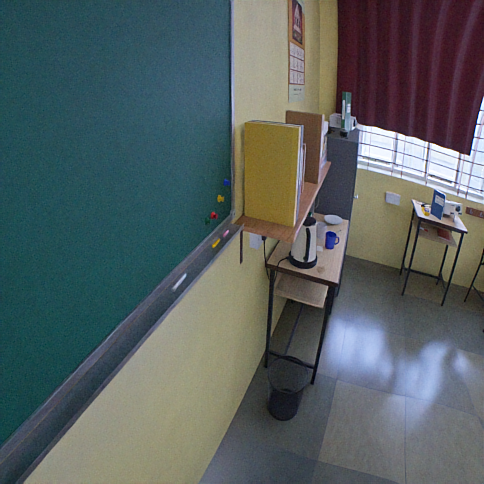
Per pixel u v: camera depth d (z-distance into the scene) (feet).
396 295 8.346
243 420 5.322
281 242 5.976
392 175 8.700
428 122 7.073
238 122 3.494
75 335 1.580
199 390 3.644
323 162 6.208
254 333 5.720
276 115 4.876
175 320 2.846
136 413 2.370
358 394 5.585
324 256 5.499
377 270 9.587
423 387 5.312
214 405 4.265
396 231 9.237
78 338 1.607
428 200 8.232
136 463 2.405
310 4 6.445
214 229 3.226
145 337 1.964
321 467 4.300
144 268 2.193
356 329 7.302
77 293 1.577
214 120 2.833
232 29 2.759
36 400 1.261
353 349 6.723
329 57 8.321
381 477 3.873
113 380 2.043
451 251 8.241
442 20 5.840
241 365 5.257
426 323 7.086
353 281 9.126
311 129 4.901
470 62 5.877
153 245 2.261
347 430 4.883
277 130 3.387
